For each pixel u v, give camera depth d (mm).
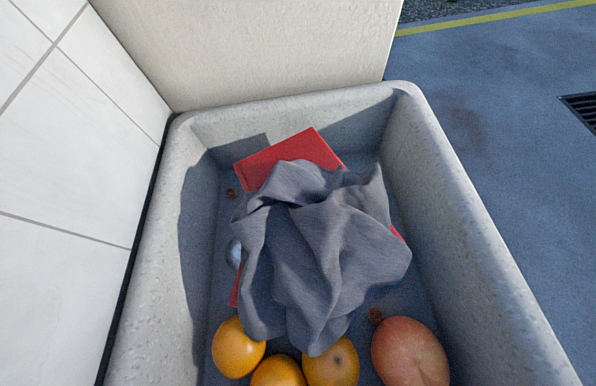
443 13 1462
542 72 1107
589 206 784
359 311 326
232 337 271
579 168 853
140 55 299
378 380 287
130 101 281
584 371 590
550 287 686
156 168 326
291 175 254
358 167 442
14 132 163
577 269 700
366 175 283
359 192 241
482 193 852
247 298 244
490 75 1140
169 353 248
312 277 230
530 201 816
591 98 1027
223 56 308
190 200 333
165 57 304
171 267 270
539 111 999
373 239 233
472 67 1184
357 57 324
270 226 262
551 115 982
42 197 175
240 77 338
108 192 234
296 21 277
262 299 259
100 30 249
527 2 1408
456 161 259
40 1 191
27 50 177
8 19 168
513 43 1234
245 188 294
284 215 265
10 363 146
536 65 1135
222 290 362
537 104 1019
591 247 724
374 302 329
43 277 169
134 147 278
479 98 1077
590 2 1324
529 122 978
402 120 330
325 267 218
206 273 354
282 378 251
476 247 218
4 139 157
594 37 1181
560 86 1052
